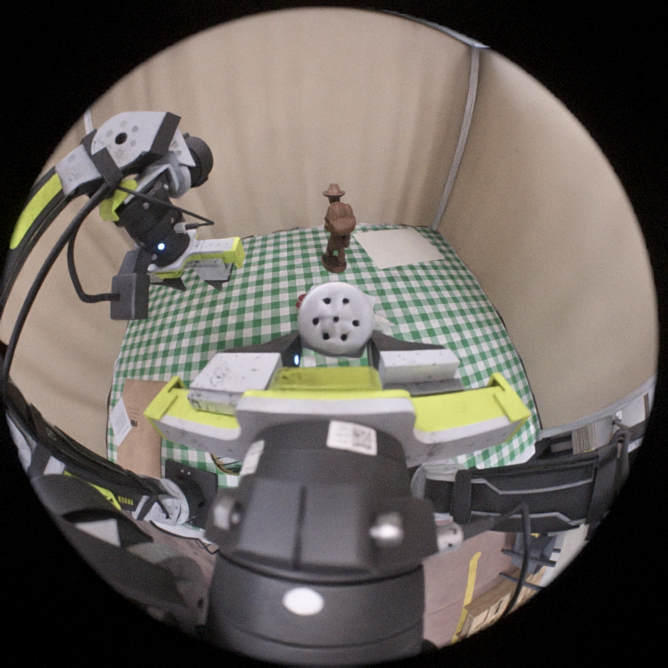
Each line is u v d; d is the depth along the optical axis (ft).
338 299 0.315
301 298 1.440
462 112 0.780
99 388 1.002
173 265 0.545
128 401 1.116
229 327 1.510
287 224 2.148
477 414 0.203
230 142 1.114
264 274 1.808
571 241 0.538
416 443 0.181
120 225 0.282
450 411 0.218
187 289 1.755
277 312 1.579
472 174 1.323
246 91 0.644
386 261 1.906
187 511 0.615
